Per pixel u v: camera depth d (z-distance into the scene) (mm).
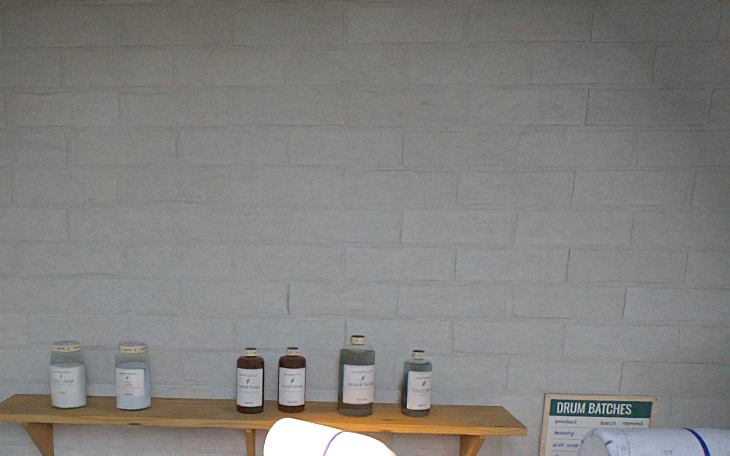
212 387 2036
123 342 1922
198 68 1854
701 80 1772
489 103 1820
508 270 1904
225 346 2005
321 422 1803
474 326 1942
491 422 1813
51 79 1887
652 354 1923
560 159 1835
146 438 2081
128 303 1999
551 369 1951
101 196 1943
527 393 1974
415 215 1891
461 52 1799
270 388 2022
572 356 1943
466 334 1948
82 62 1872
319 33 1814
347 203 1898
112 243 1971
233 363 2014
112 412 1881
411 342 1963
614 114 1802
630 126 1810
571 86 1800
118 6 1840
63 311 2023
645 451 1070
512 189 1859
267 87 1855
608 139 1816
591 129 1818
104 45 1859
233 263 1958
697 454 1070
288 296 1967
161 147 1903
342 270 1940
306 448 1330
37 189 1952
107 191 1939
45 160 1932
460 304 1932
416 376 1832
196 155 1900
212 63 1849
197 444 2073
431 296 1934
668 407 1953
